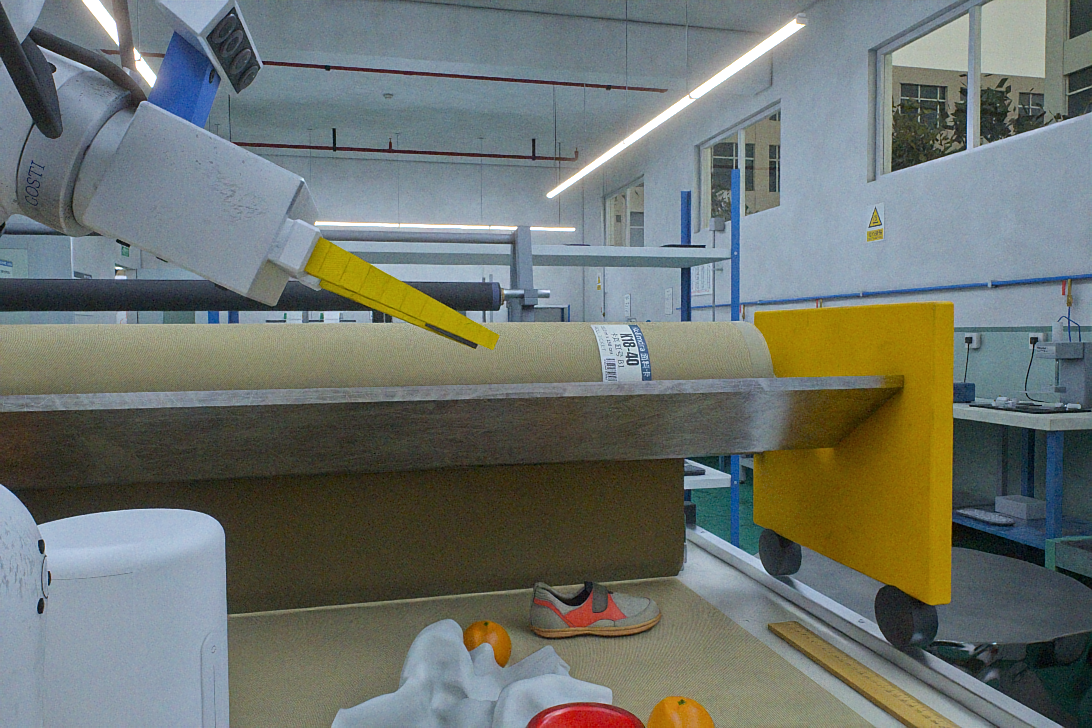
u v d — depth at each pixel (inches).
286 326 29.25
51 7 223.71
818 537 36.31
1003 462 176.85
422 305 14.76
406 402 26.15
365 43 244.28
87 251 351.58
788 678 29.96
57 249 221.70
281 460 28.57
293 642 33.84
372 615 37.01
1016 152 176.61
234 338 28.06
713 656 32.04
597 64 262.06
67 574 18.90
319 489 36.77
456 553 38.46
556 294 498.89
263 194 14.06
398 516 37.70
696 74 270.47
